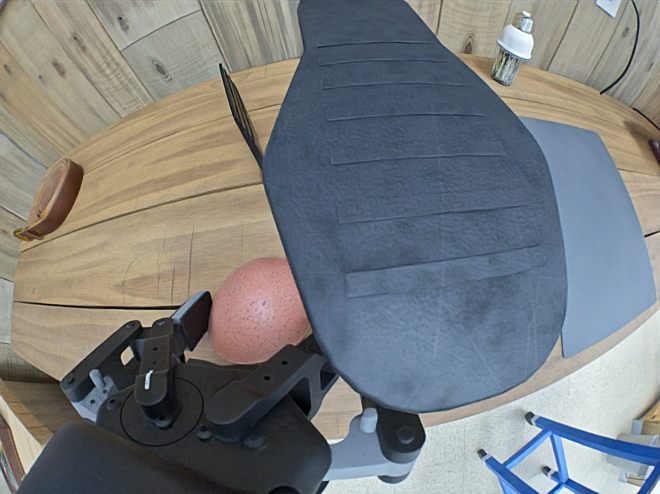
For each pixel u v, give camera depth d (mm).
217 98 272
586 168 190
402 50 87
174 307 200
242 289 126
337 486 723
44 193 239
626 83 201
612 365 673
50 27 93
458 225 59
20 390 154
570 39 192
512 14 198
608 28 118
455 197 61
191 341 120
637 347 645
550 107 228
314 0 120
